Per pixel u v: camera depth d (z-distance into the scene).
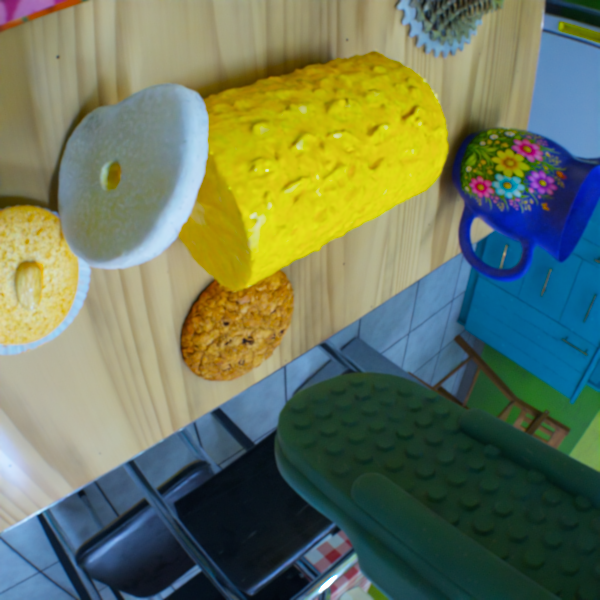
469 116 0.381
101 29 0.162
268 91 0.180
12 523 0.255
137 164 0.159
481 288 2.494
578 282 1.984
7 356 0.208
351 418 0.075
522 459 0.060
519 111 0.445
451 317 2.686
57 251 0.187
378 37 0.266
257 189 0.166
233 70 0.216
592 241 1.837
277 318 0.312
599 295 1.912
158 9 0.173
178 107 0.149
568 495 0.053
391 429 0.073
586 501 0.051
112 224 0.166
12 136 0.161
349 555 0.570
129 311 0.250
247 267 0.187
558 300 2.118
